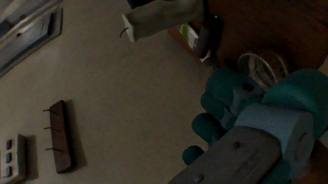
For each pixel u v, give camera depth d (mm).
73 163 277
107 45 467
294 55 122
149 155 276
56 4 898
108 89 372
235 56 212
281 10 111
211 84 84
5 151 296
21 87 460
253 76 176
